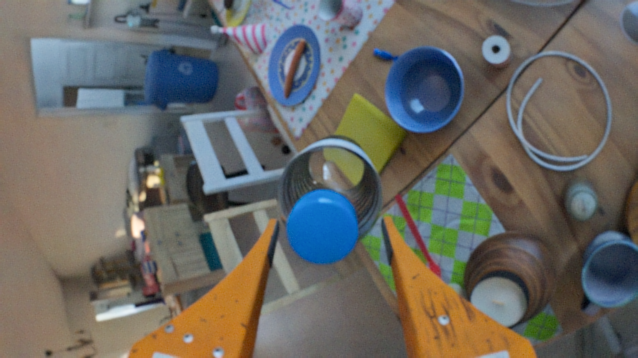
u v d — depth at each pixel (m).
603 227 0.269
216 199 2.009
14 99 1.741
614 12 0.214
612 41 0.228
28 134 2.114
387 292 0.578
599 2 0.227
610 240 0.214
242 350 0.078
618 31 0.217
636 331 0.534
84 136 2.673
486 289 0.321
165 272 2.135
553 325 0.319
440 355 0.069
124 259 5.039
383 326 1.505
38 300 2.785
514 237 0.342
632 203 0.216
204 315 0.088
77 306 4.556
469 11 0.390
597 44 0.247
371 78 0.563
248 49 0.913
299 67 0.722
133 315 5.253
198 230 2.993
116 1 1.799
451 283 0.465
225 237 0.989
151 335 0.077
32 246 3.120
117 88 5.674
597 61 0.253
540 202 0.346
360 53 0.575
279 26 0.775
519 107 0.358
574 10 0.261
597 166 0.275
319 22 0.654
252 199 2.457
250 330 0.088
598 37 0.243
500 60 0.342
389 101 0.474
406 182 0.528
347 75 0.609
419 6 0.457
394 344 1.450
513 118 0.368
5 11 1.159
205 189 0.950
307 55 0.695
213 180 0.988
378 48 0.540
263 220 1.101
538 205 0.349
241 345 0.079
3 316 1.558
